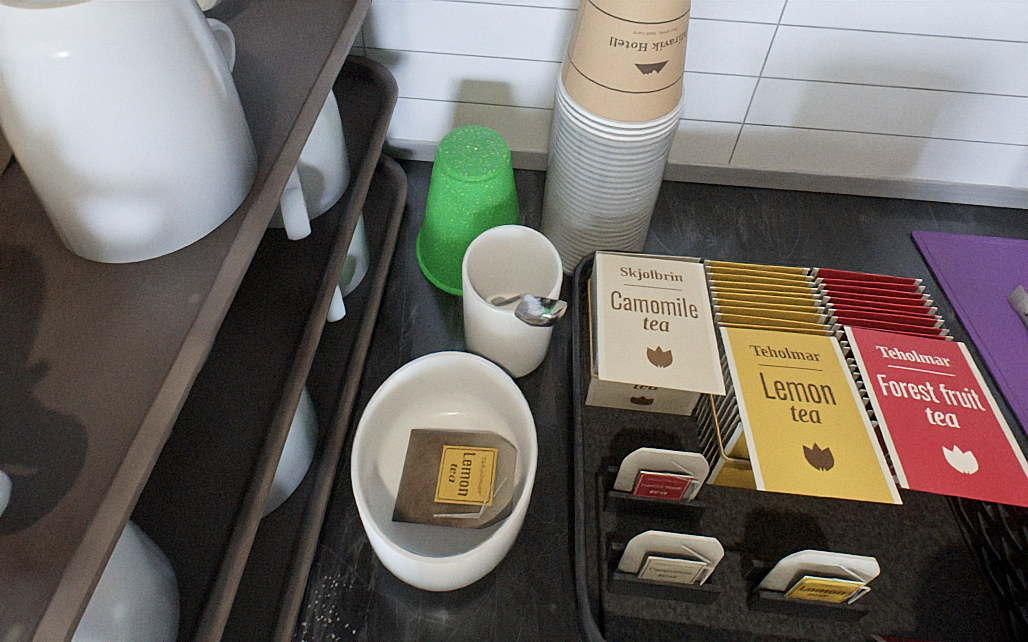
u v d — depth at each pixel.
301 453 0.320
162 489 0.239
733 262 0.387
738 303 0.348
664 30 0.325
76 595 0.130
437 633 0.285
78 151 0.180
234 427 0.258
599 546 0.304
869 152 0.489
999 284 0.447
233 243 0.204
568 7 0.431
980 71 0.437
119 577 0.176
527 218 0.483
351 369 0.364
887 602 0.298
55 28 0.167
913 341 0.330
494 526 0.311
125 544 0.184
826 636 0.280
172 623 0.203
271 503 0.311
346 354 0.383
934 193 0.505
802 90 0.458
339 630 0.285
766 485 0.272
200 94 0.200
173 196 0.202
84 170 0.184
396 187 0.483
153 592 0.194
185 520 0.232
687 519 0.311
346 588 0.297
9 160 0.244
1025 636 0.280
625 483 0.304
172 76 0.189
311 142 0.322
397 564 0.272
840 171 0.503
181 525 0.230
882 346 0.326
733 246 0.468
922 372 0.314
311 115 0.255
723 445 0.318
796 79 0.452
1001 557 0.299
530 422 0.308
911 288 0.361
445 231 0.407
